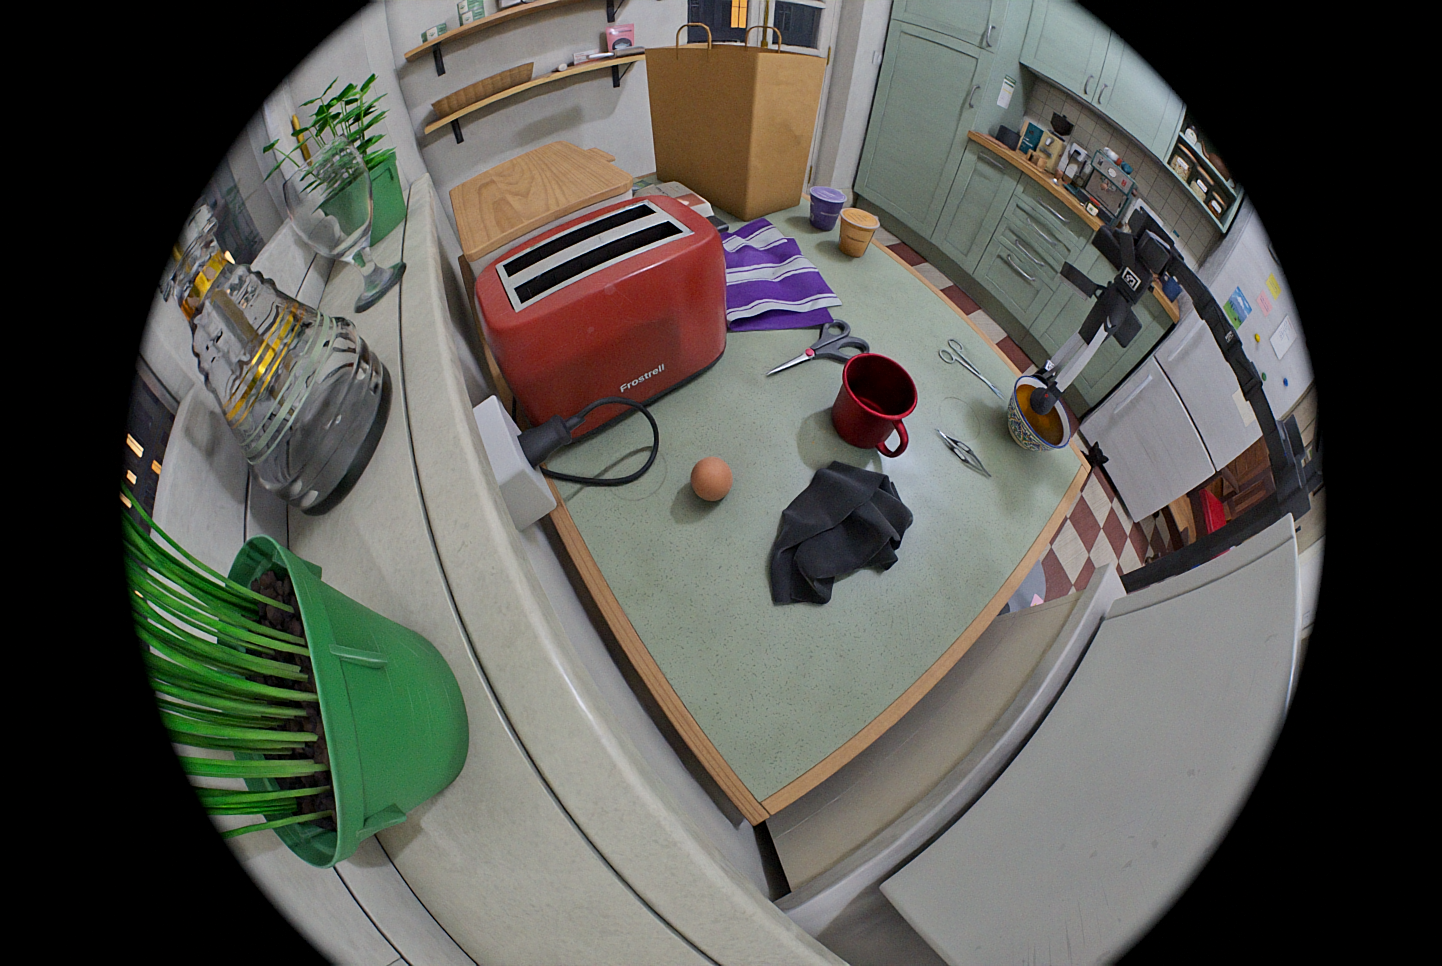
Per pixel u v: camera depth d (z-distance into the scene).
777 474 0.452
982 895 0.103
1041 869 0.088
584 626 0.376
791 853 0.278
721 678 0.371
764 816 0.315
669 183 0.595
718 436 0.468
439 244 0.558
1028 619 0.385
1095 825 0.083
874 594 0.404
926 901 0.129
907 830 0.207
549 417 0.398
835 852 0.242
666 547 0.419
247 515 0.110
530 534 0.378
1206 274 0.401
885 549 0.398
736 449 0.462
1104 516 1.262
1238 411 0.426
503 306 0.297
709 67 0.380
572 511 0.430
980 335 0.563
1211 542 0.302
